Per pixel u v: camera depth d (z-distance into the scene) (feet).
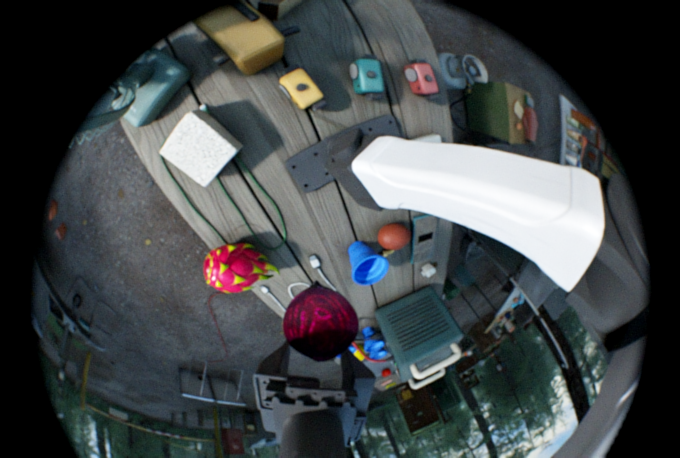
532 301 2.986
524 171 0.191
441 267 1.918
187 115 0.358
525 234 0.231
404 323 1.864
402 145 0.427
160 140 0.448
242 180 0.836
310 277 1.527
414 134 0.847
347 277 1.636
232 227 1.015
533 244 0.228
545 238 0.190
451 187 0.313
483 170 0.255
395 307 1.997
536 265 2.586
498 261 3.888
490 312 13.757
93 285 2.317
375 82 0.503
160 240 2.893
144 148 0.417
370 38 0.322
